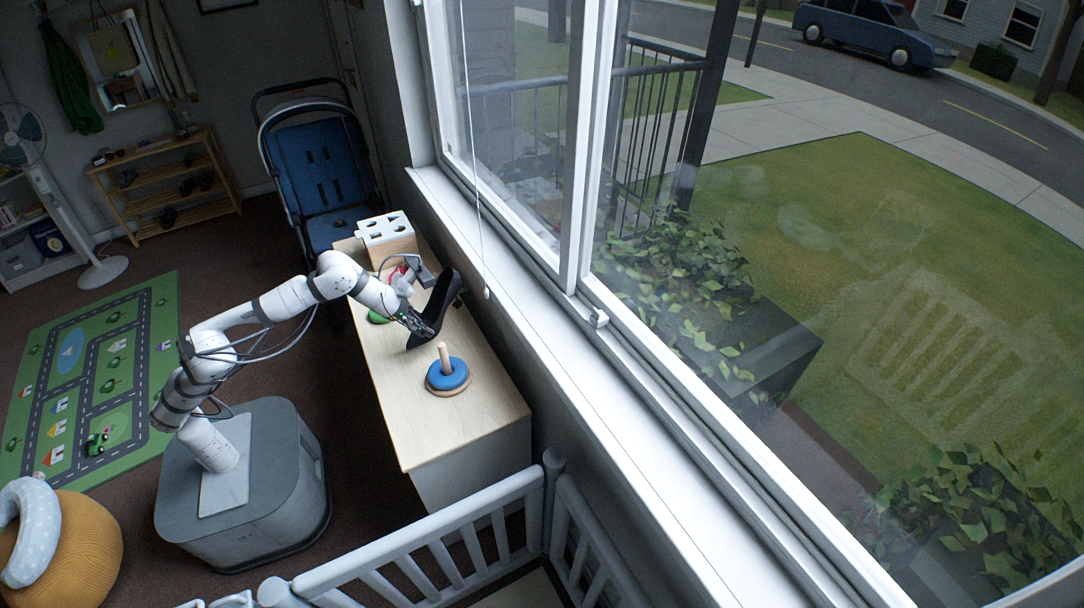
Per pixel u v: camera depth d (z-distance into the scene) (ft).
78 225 8.303
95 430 5.237
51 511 3.238
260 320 2.642
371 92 6.242
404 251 4.720
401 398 3.454
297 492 3.943
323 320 6.963
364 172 6.592
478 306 4.455
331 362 6.291
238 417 4.376
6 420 5.220
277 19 8.250
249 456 4.073
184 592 3.895
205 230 9.180
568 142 2.440
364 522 4.575
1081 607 0.804
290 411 4.491
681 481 2.252
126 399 5.660
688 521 2.093
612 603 3.733
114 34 6.632
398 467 5.076
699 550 1.996
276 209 9.807
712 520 2.093
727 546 1.996
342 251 5.007
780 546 1.887
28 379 5.837
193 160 8.815
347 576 2.474
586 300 3.137
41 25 5.627
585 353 2.933
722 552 1.976
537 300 3.337
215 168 9.469
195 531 3.492
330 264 2.756
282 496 3.790
